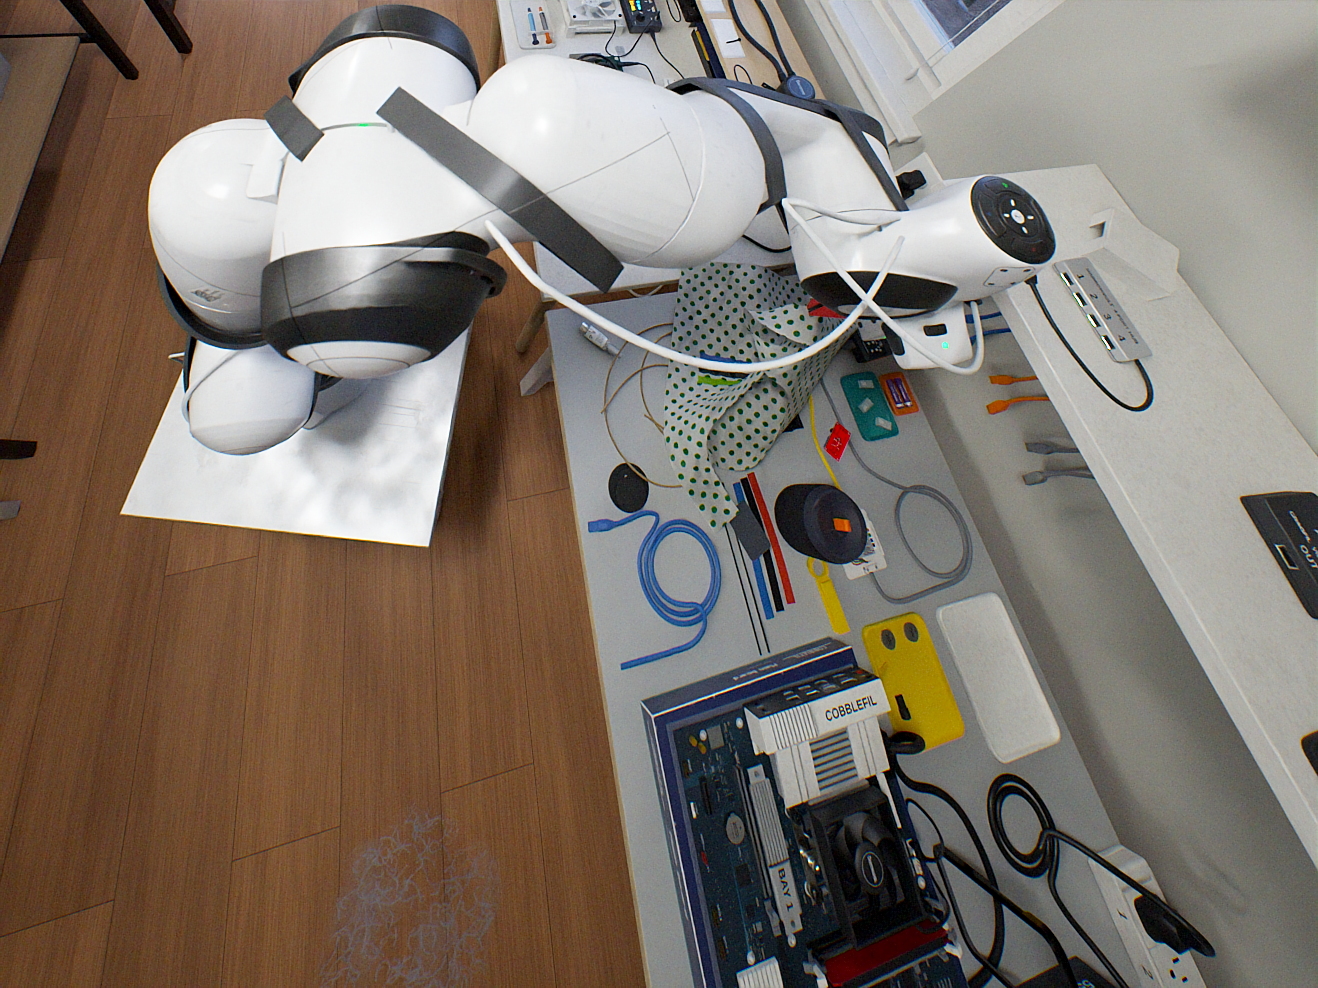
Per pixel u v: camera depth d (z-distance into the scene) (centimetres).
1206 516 50.7
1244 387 58.3
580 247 27.8
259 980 96.8
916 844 60.1
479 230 27.9
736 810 60.2
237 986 96.2
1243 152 59.6
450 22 35.8
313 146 28.6
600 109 27.3
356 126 28.9
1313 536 49.0
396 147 28.3
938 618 77.1
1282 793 42.0
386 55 31.5
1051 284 61.5
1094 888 65.8
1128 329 58.0
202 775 108.2
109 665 114.1
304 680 117.1
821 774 60.2
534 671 123.2
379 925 101.8
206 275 32.4
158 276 38.2
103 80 184.6
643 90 30.2
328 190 26.9
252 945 98.6
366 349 25.3
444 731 116.2
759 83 109.0
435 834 108.6
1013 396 85.4
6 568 119.4
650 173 28.0
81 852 101.2
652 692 69.2
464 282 26.9
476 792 112.3
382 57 31.4
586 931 105.0
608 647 70.8
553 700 121.2
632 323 93.3
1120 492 51.0
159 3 173.5
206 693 114.0
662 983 57.4
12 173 141.0
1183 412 55.7
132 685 113.1
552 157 26.0
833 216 37.2
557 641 126.5
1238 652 45.3
